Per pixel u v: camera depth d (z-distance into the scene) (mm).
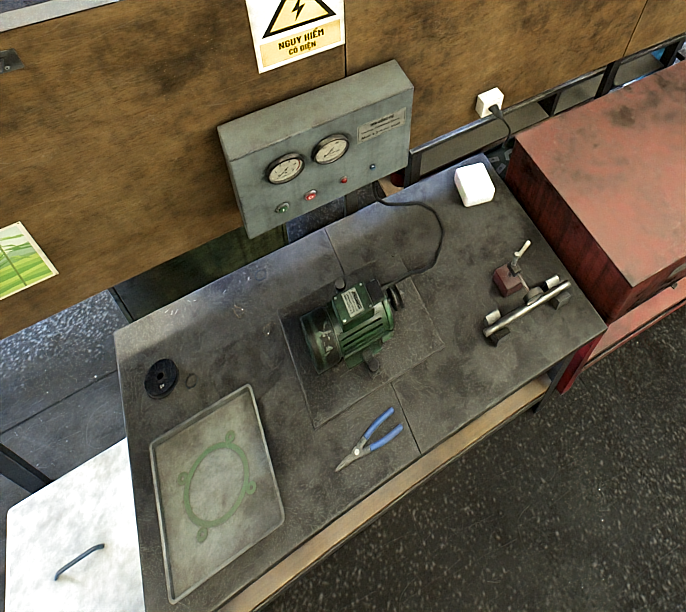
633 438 2142
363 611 1835
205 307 1664
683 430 2168
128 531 1703
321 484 1412
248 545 1321
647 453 2116
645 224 1710
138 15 1048
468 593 1867
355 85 1408
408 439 1473
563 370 1926
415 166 2012
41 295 1395
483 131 2238
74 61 1047
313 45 1309
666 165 1853
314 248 1786
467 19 1530
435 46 1537
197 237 1552
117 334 1616
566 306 1700
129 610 1609
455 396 1537
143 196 1353
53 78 1049
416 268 1754
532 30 1718
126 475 1780
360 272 1728
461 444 1918
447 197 1919
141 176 1309
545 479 2050
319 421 1481
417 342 1607
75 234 1323
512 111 2104
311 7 1234
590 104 2009
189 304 1669
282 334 1621
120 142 1217
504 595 1869
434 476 2040
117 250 1427
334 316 1523
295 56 1303
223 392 1528
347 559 1903
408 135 1539
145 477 1418
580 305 1704
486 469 2059
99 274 1450
